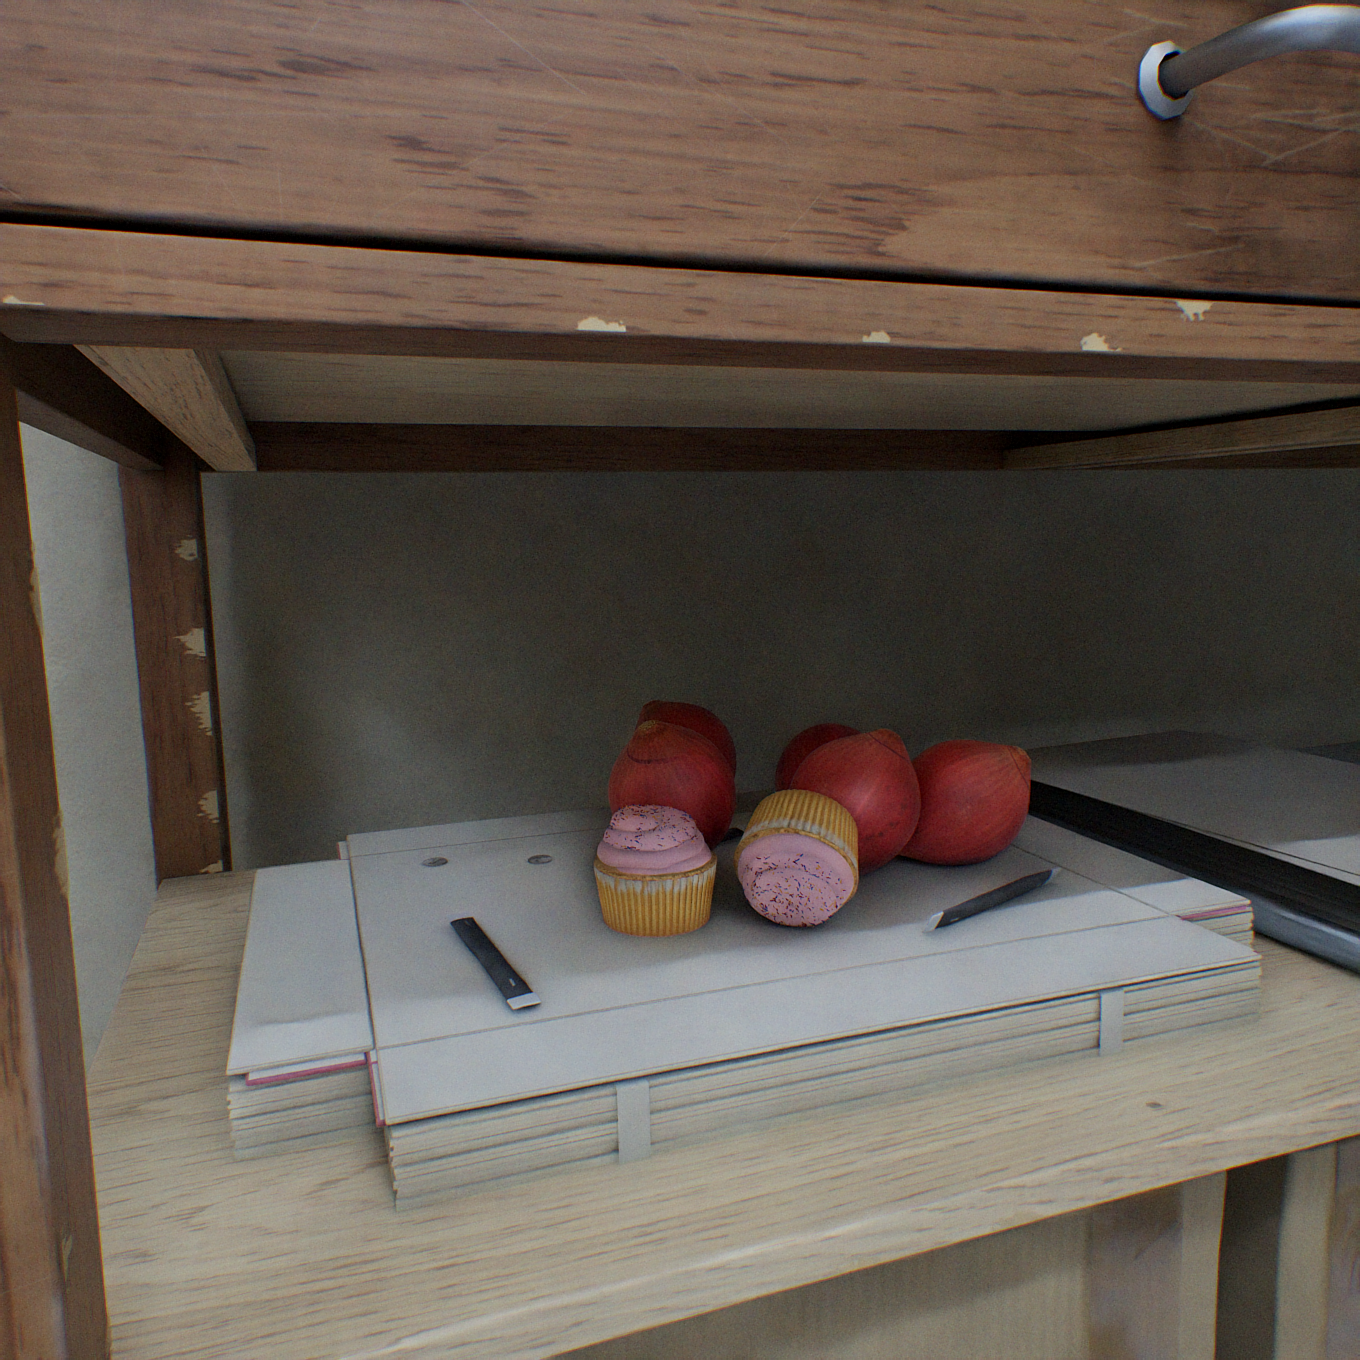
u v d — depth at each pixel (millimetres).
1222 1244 535
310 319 226
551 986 462
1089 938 503
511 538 881
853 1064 418
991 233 275
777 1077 407
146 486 693
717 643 953
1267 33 258
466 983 467
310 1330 311
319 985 469
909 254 268
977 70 268
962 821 580
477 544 872
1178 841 642
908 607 1014
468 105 229
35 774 236
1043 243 281
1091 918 528
